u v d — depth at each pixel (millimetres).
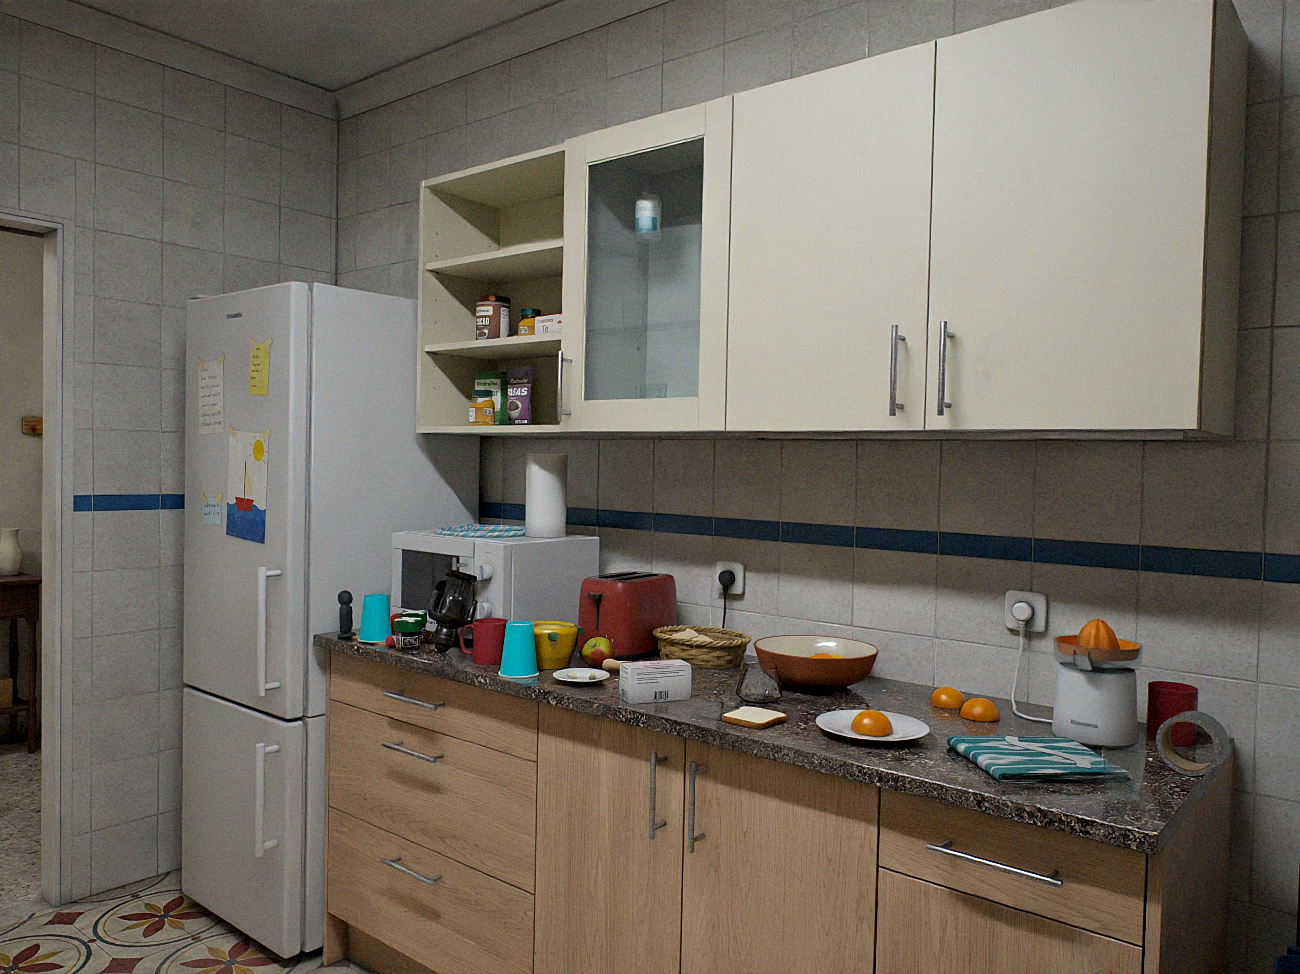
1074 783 1488
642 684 1920
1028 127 1668
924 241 1790
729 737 1725
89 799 2992
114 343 3003
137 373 3059
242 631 2698
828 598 2301
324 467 2612
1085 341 1612
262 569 2521
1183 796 1439
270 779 2609
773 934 1717
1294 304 1708
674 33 2581
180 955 2663
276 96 3380
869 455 2230
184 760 2926
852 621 2263
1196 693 1710
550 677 2133
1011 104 1687
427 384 2795
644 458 2659
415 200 3297
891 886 1573
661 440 2620
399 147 3348
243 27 2971
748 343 2038
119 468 3027
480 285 2935
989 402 1715
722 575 2443
